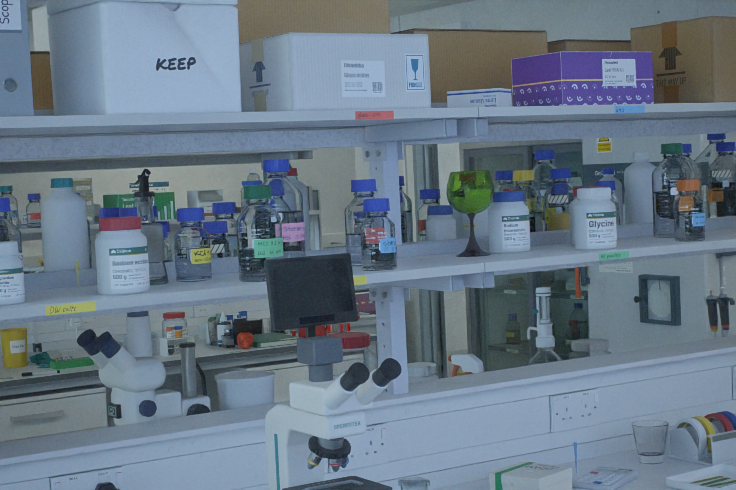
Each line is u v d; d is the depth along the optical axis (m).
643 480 3.148
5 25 2.322
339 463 2.374
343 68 2.679
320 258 2.419
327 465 3.007
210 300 2.890
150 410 2.926
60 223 2.771
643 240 3.326
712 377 3.628
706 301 4.289
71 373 5.360
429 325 9.918
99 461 2.726
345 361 6.083
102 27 2.419
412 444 3.125
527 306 8.374
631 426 3.478
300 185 3.315
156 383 2.929
